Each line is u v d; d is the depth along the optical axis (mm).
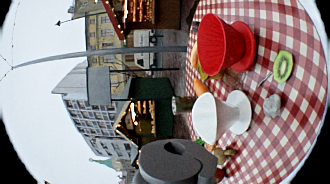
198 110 296
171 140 159
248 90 231
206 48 276
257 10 172
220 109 205
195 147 113
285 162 64
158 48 1513
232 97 274
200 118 293
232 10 257
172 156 98
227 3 270
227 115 209
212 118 282
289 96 114
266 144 145
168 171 72
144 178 72
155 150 114
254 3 174
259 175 118
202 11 429
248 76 231
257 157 156
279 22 123
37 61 1267
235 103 260
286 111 116
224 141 305
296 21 79
